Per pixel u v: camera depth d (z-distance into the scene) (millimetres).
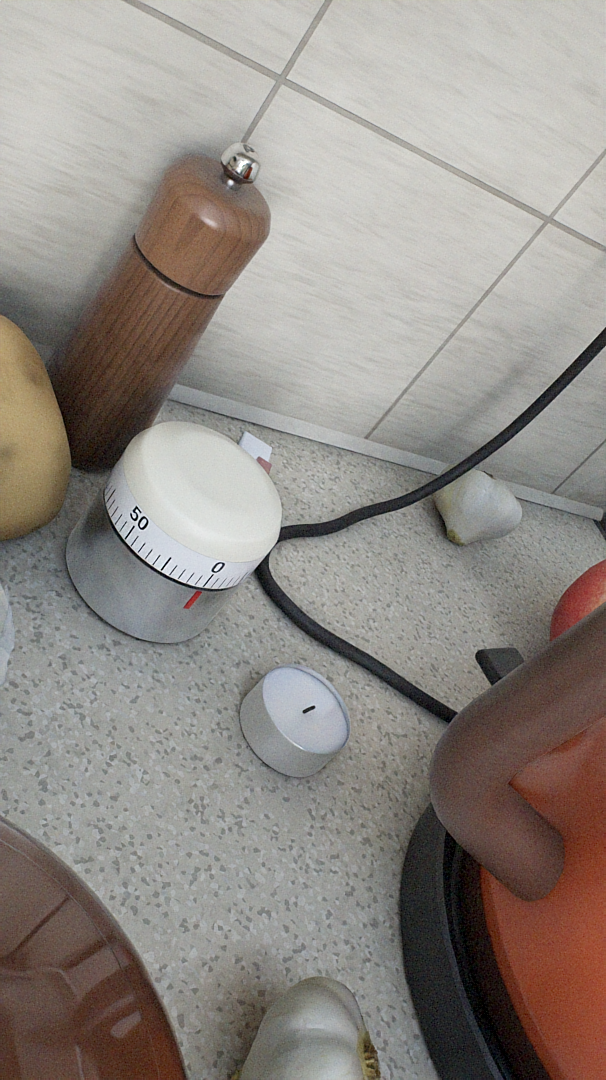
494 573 544
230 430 495
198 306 372
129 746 334
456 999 312
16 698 322
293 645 414
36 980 141
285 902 327
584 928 294
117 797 318
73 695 336
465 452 582
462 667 469
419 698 429
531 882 304
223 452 364
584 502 653
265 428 514
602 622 250
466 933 333
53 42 350
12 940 144
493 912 322
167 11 353
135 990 166
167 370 390
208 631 392
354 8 370
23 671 331
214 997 291
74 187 393
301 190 422
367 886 350
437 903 332
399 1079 307
